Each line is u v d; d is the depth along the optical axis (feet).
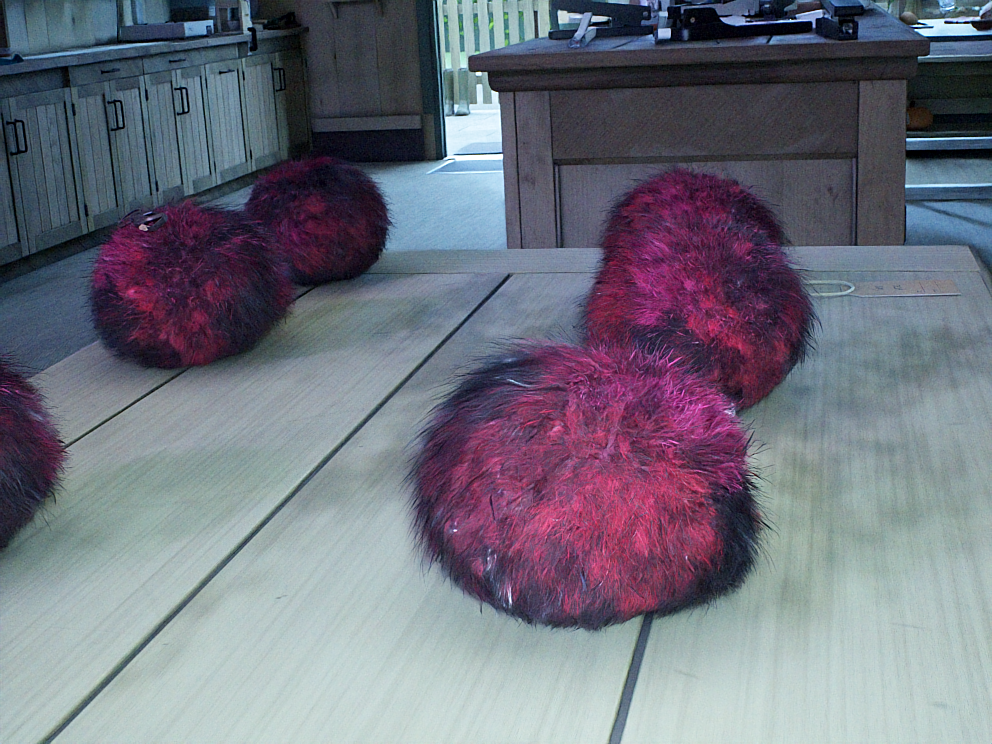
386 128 27.742
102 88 19.813
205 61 23.320
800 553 1.860
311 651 1.658
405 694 1.545
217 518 2.097
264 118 25.729
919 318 3.044
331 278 3.707
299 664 1.628
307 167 3.676
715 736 1.426
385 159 28.011
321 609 1.771
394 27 27.325
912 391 2.531
